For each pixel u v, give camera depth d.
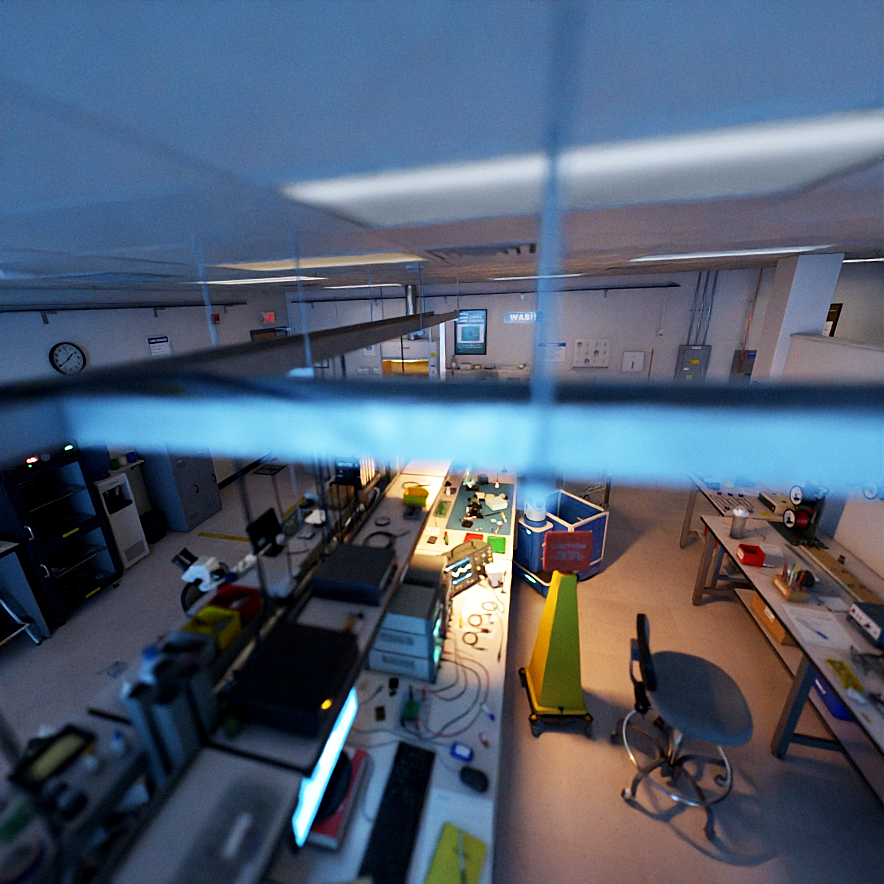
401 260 2.372
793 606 2.275
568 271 4.361
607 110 0.528
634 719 2.523
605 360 6.315
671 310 5.891
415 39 0.368
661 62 0.422
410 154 0.658
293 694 1.124
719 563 3.406
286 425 0.544
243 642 1.434
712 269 5.294
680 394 0.592
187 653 1.385
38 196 0.808
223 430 0.574
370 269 2.990
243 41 0.361
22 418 0.595
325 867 1.301
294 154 0.638
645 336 6.084
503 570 2.675
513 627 3.260
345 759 1.529
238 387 0.717
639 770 2.066
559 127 0.344
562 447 0.461
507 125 0.562
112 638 3.314
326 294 7.105
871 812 2.036
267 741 1.102
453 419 0.482
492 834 1.365
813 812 2.045
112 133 0.528
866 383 0.533
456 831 1.364
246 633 1.447
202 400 0.579
